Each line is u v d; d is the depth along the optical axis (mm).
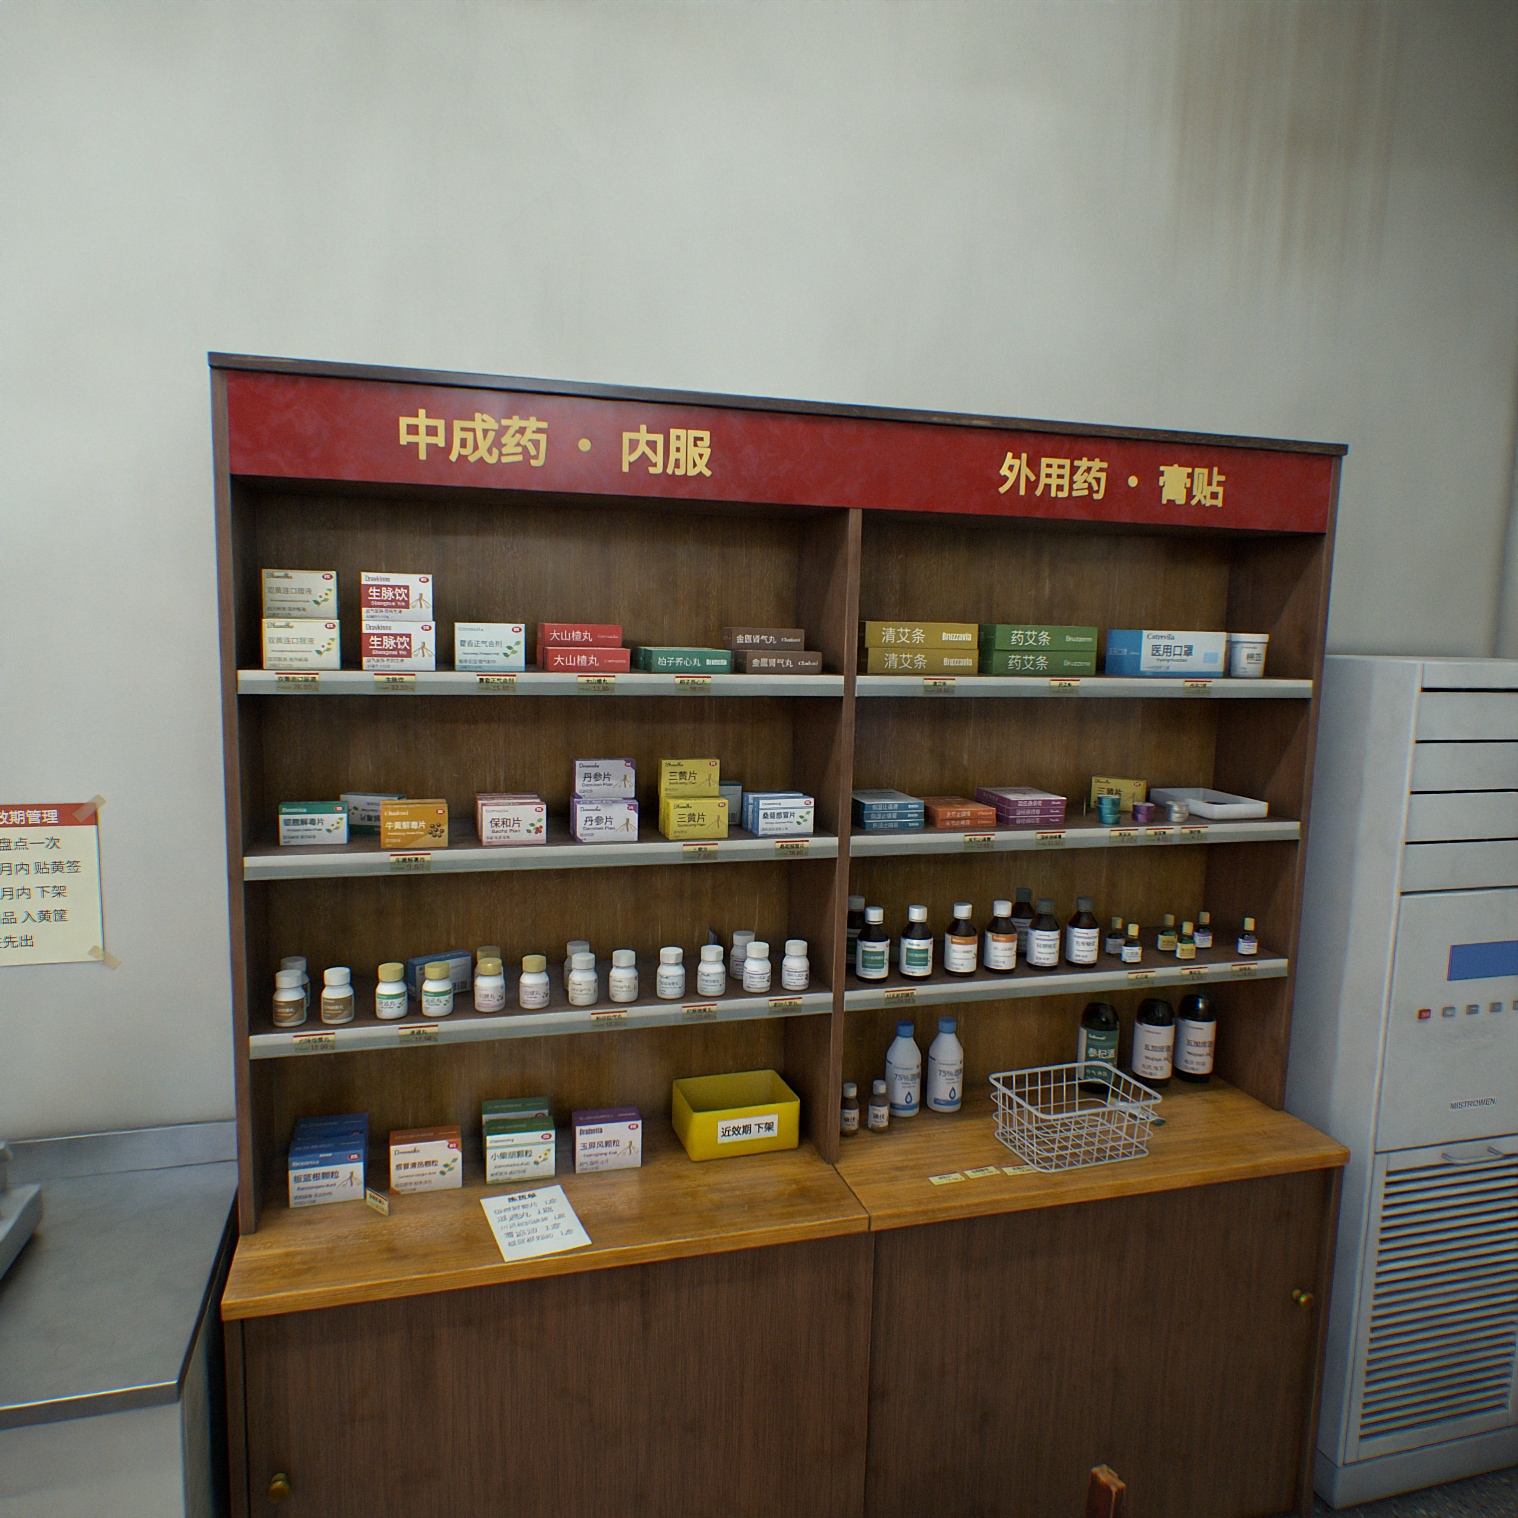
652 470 1734
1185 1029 2356
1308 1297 2104
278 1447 1615
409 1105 2014
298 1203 1793
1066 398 2211
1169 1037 2316
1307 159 2293
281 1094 1950
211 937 1898
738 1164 1969
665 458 1737
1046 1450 2018
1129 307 2224
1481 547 2546
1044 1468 2022
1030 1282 1961
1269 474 2046
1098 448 1943
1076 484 1939
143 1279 1594
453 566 1917
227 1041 1927
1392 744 2176
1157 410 2271
